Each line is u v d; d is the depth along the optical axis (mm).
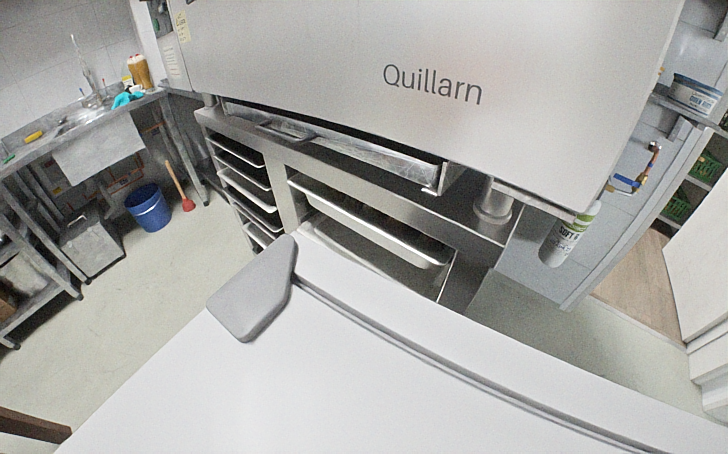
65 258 991
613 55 90
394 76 189
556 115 130
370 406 148
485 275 295
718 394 500
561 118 129
